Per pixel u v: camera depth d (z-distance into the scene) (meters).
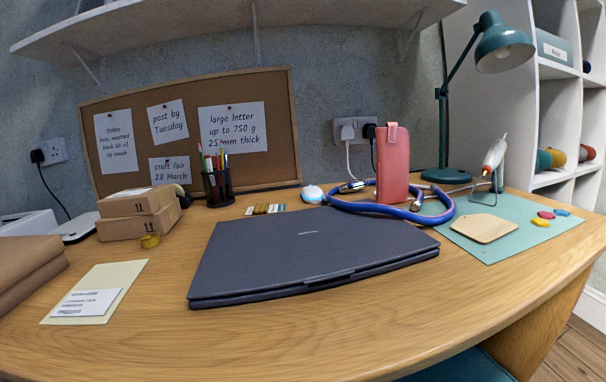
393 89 0.689
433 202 0.445
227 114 0.621
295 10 0.508
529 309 0.158
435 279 0.223
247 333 0.183
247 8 0.469
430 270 0.240
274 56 0.614
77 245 0.367
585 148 0.552
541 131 0.591
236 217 0.483
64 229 0.416
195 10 0.431
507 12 0.389
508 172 0.505
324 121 0.683
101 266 0.291
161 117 0.590
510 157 0.493
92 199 0.619
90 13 0.320
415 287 0.218
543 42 0.377
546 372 0.462
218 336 0.179
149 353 0.153
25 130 0.512
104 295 0.221
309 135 0.686
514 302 0.161
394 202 0.463
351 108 0.685
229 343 0.171
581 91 0.419
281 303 0.221
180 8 0.407
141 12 0.376
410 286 0.221
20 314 0.160
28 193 0.562
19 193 0.553
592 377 0.349
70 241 0.374
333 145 0.705
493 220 0.315
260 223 0.388
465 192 0.483
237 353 0.161
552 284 0.163
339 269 0.239
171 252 0.341
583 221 0.247
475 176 0.632
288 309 0.212
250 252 0.292
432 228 0.339
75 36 0.363
